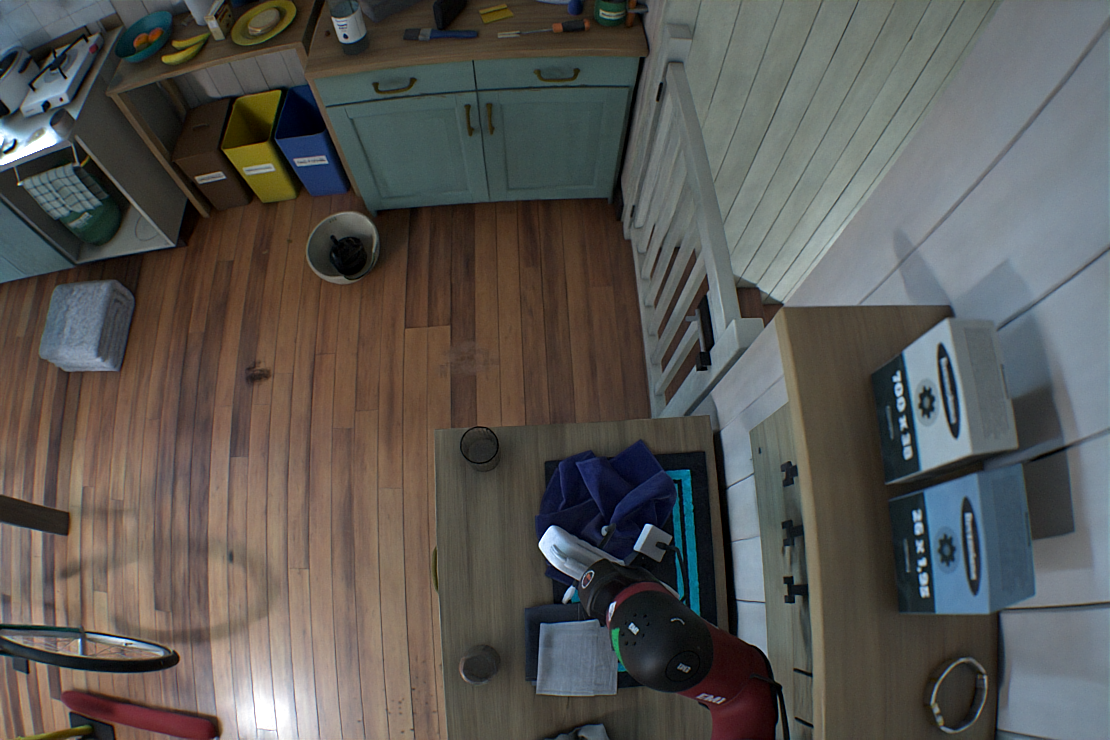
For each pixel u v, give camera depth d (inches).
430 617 72.69
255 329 84.91
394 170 79.24
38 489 75.86
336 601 73.00
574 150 77.87
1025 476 13.79
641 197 77.58
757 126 69.42
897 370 15.10
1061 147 11.13
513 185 85.02
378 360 83.47
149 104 73.34
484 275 87.61
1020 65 11.92
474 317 85.54
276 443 79.57
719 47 57.01
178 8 62.95
